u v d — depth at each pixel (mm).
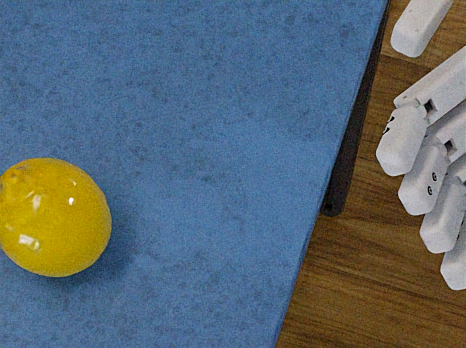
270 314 682
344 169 1370
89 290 688
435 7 425
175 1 763
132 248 698
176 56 748
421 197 473
